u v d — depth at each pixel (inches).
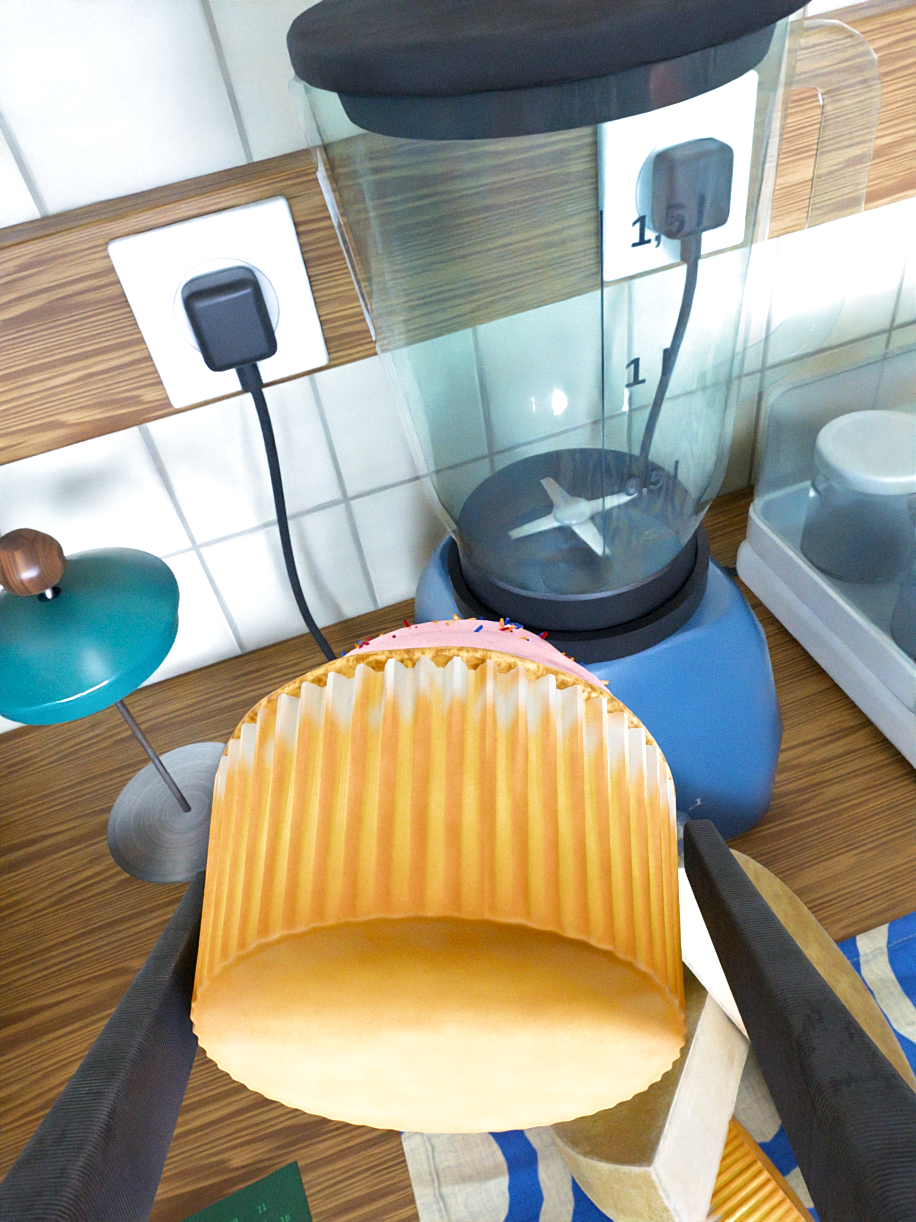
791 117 17.45
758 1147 12.85
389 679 3.72
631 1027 3.51
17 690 13.46
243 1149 14.87
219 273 15.43
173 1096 3.58
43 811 20.95
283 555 20.16
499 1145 14.27
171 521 20.52
